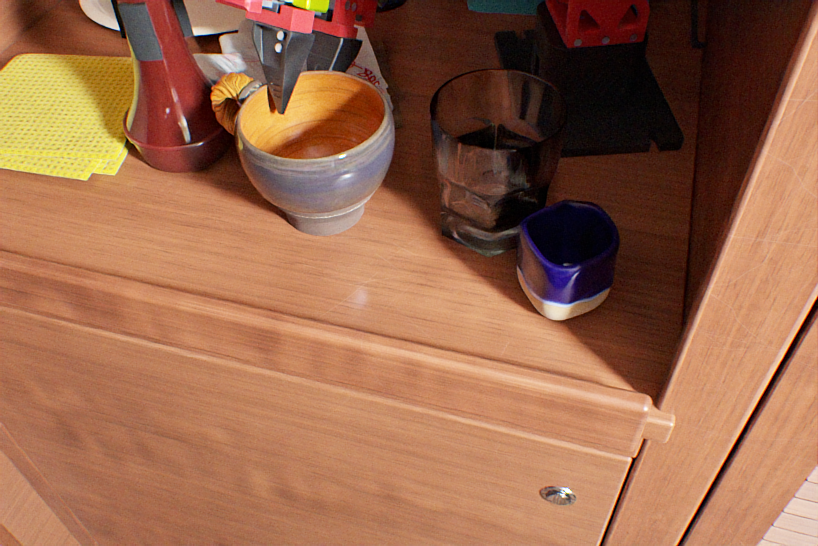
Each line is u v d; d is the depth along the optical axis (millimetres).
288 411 590
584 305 485
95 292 512
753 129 394
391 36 744
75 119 648
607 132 619
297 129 577
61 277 514
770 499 486
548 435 509
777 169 314
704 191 526
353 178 500
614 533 580
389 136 512
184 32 562
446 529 662
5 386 718
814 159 306
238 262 547
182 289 531
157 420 673
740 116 441
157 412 661
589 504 558
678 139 610
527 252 472
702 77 684
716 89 572
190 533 873
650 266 532
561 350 486
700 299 381
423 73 700
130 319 524
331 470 644
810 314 372
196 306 492
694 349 407
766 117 305
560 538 611
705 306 382
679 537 557
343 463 627
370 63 695
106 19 749
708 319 388
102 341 595
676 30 736
